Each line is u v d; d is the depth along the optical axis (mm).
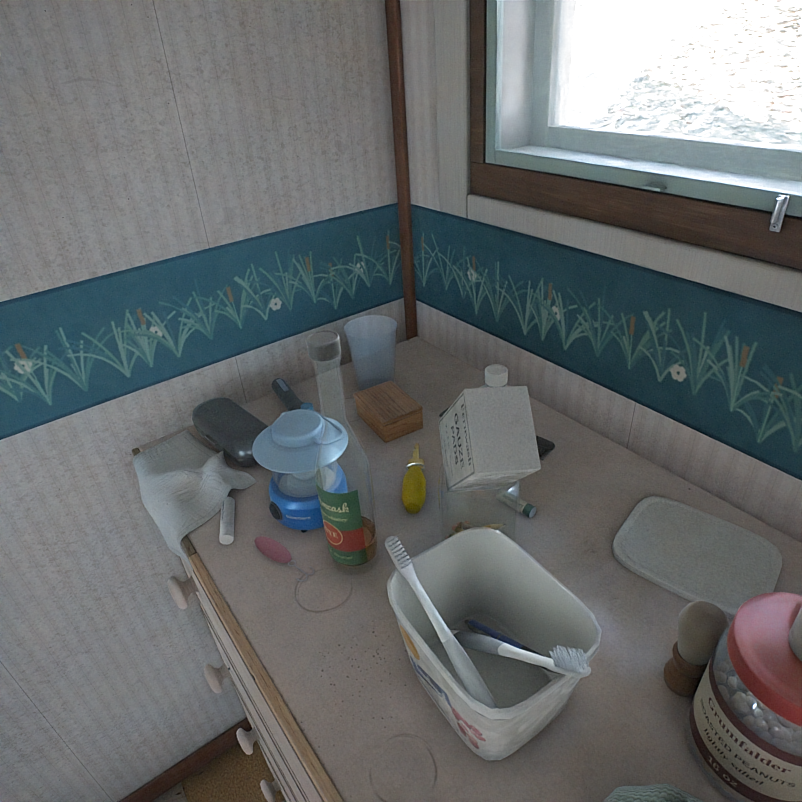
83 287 763
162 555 1016
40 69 639
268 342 979
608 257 720
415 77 883
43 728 1002
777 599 385
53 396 794
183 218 809
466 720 400
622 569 581
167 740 1213
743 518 630
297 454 603
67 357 786
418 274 1075
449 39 777
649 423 763
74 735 1051
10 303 716
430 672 427
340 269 1010
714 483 712
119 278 787
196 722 1248
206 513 683
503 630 525
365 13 849
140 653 1073
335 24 828
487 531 500
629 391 771
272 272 931
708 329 645
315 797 517
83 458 857
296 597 574
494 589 522
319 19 811
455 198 890
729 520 629
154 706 1150
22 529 840
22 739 983
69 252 735
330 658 513
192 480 721
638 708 457
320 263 980
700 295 638
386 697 478
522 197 789
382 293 1090
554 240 762
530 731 419
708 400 677
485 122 799
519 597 495
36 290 729
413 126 931
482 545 507
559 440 774
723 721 373
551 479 707
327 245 974
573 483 699
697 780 407
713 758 391
